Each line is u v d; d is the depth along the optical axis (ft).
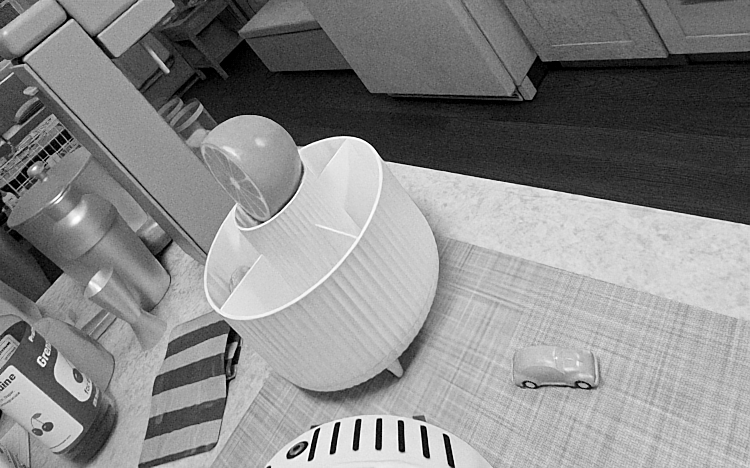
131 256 2.621
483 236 1.834
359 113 9.053
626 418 1.215
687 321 1.290
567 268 1.572
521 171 6.009
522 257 1.685
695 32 5.285
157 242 2.980
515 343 1.490
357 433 0.493
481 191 1.995
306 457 0.482
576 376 1.300
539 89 6.877
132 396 2.258
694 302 1.315
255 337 1.570
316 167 2.116
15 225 3.070
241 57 15.275
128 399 2.259
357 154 1.968
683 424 1.150
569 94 6.493
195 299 2.521
